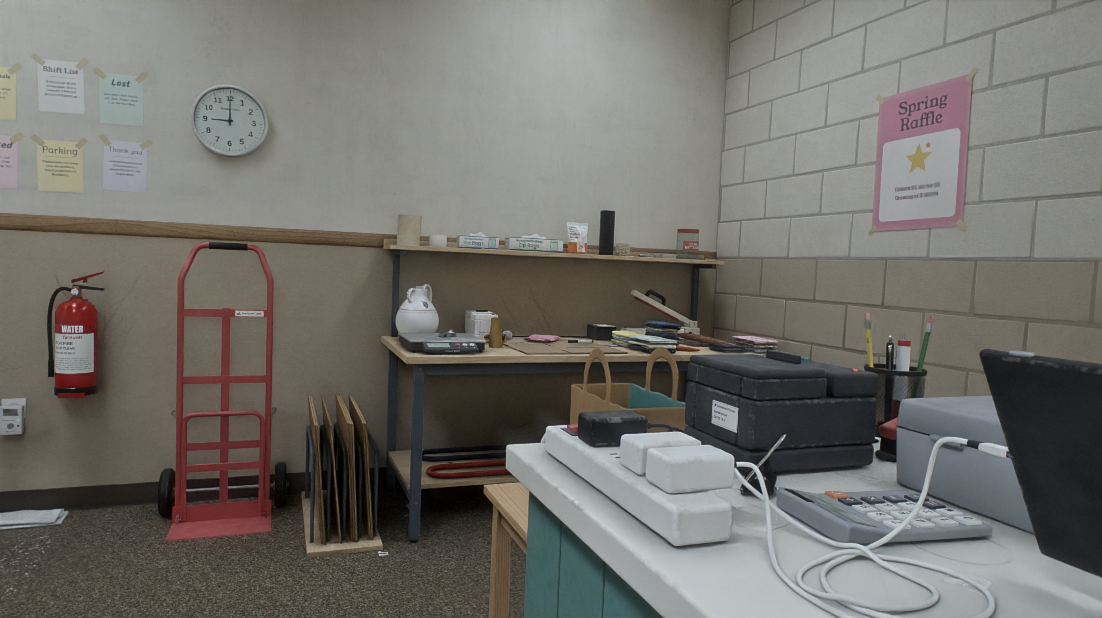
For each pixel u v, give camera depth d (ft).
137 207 10.028
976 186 8.477
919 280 9.200
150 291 10.161
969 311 8.533
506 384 12.174
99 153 9.820
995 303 8.224
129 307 10.082
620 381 12.952
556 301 12.391
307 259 10.881
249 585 7.960
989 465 2.216
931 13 9.108
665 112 12.879
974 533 2.030
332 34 10.775
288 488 11.018
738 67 12.922
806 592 1.622
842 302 10.446
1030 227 7.858
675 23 12.819
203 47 10.175
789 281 11.535
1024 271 7.914
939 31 8.993
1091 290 7.266
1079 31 7.423
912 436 2.483
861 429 2.711
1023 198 7.944
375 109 11.076
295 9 10.567
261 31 10.426
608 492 2.232
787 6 11.703
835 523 1.968
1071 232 7.456
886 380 3.296
